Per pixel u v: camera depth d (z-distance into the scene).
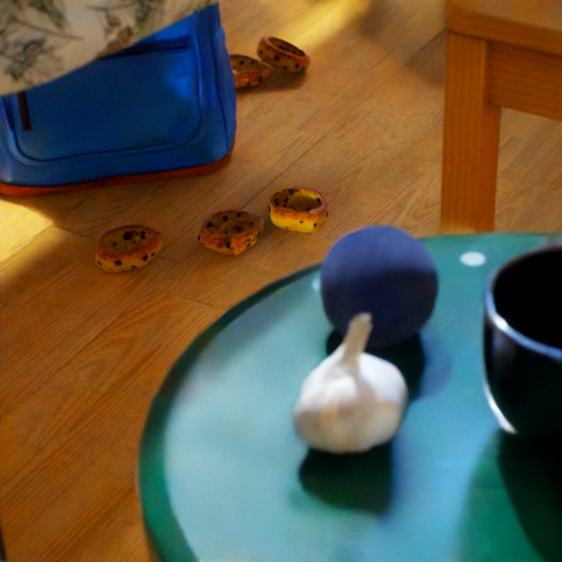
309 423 0.737
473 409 0.785
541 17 1.202
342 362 0.740
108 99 1.812
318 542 0.705
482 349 0.737
